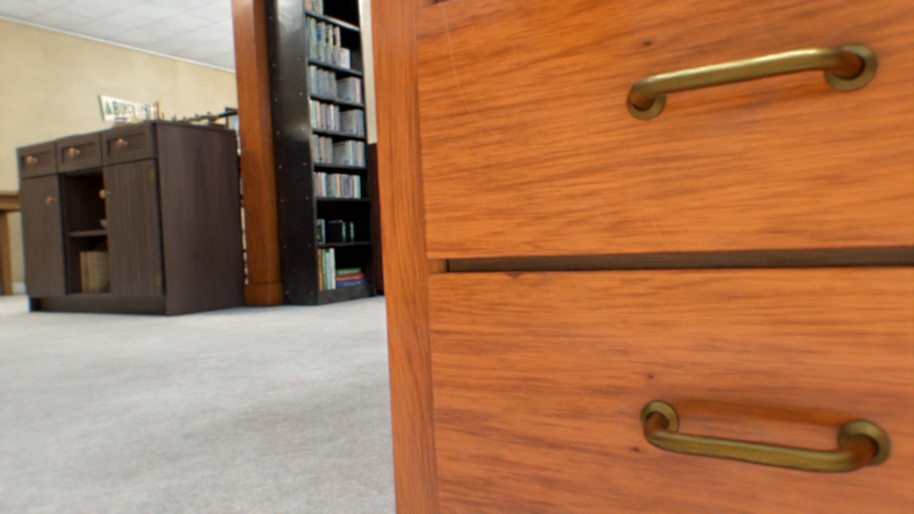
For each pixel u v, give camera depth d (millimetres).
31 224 3456
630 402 386
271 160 3197
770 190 342
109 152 3083
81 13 5386
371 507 727
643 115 371
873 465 323
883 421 321
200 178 3078
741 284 351
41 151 3374
